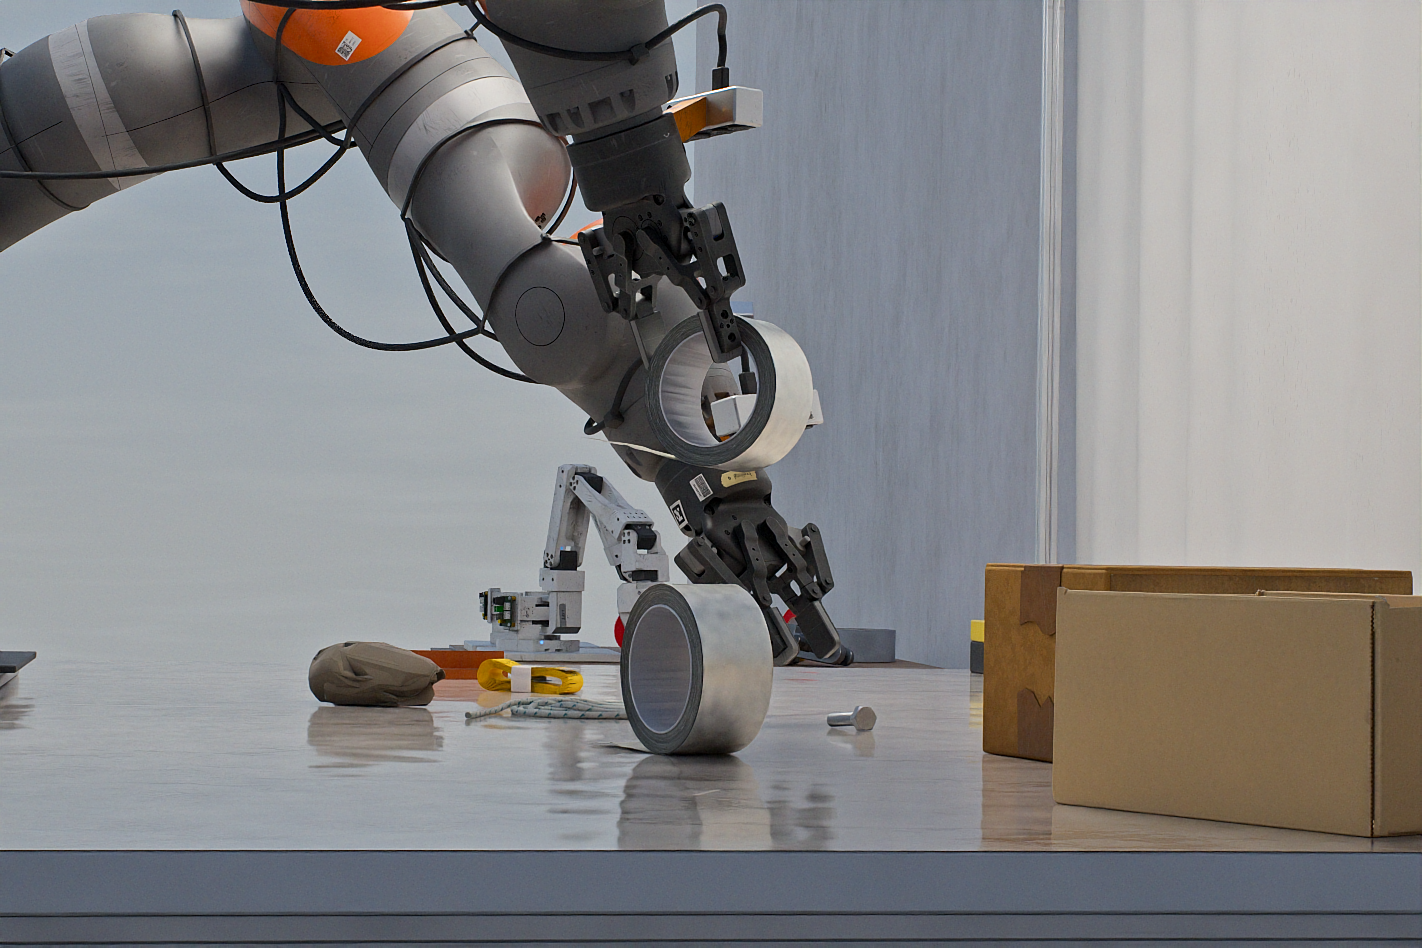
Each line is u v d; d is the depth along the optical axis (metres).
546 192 2.380
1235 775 1.511
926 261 4.963
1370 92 2.459
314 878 1.310
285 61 2.482
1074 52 4.054
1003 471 4.405
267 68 2.522
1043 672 1.914
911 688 2.845
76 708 2.313
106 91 2.467
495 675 2.679
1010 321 4.381
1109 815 1.542
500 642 4.313
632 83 2.040
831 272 5.824
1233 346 2.806
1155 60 3.028
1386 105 2.438
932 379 4.899
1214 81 2.868
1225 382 2.835
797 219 6.224
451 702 2.478
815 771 1.802
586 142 2.068
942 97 4.866
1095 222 3.234
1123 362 3.143
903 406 5.124
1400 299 2.410
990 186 4.522
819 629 2.251
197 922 1.312
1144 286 3.035
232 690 2.610
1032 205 4.265
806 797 1.619
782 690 2.766
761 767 1.827
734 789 1.663
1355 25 2.490
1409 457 2.392
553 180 2.386
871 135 5.452
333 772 1.735
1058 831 1.451
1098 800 1.582
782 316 6.387
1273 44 2.689
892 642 4.435
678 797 1.605
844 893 1.344
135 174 2.430
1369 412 2.451
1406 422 2.397
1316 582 1.907
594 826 1.437
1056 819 1.514
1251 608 1.504
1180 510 2.975
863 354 5.487
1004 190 4.433
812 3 6.095
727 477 2.249
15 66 2.499
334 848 1.318
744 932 1.348
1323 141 2.583
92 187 2.510
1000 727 1.961
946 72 4.840
